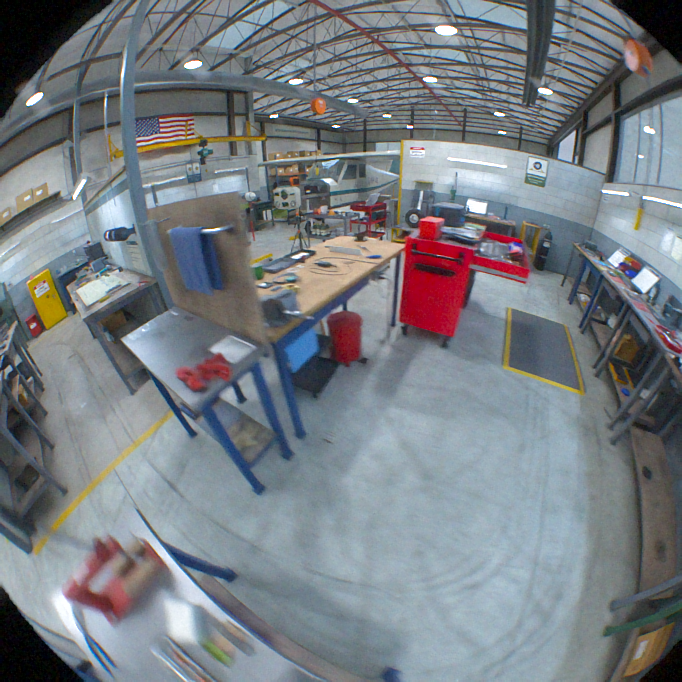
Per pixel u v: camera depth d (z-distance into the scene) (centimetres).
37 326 281.9
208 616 37.7
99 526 98.6
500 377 221.5
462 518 127.8
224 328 118.7
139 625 28.7
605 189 267.1
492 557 107.6
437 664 65.5
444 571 105.0
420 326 254.1
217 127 529.0
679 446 103.7
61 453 130.8
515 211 461.8
